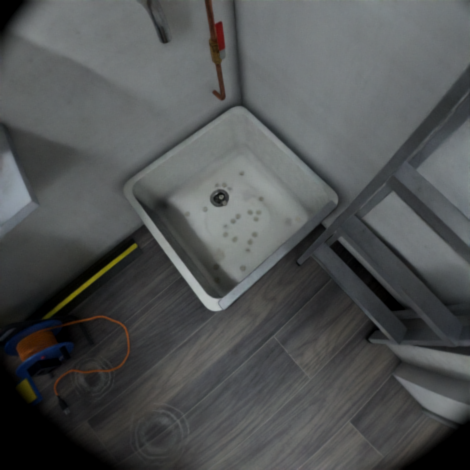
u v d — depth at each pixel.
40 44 0.410
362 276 1.033
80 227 0.847
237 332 0.965
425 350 0.676
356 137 0.612
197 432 0.838
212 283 0.904
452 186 0.476
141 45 0.556
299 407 0.868
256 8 0.585
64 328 0.964
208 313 0.990
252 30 0.652
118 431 0.831
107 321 0.978
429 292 0.574
